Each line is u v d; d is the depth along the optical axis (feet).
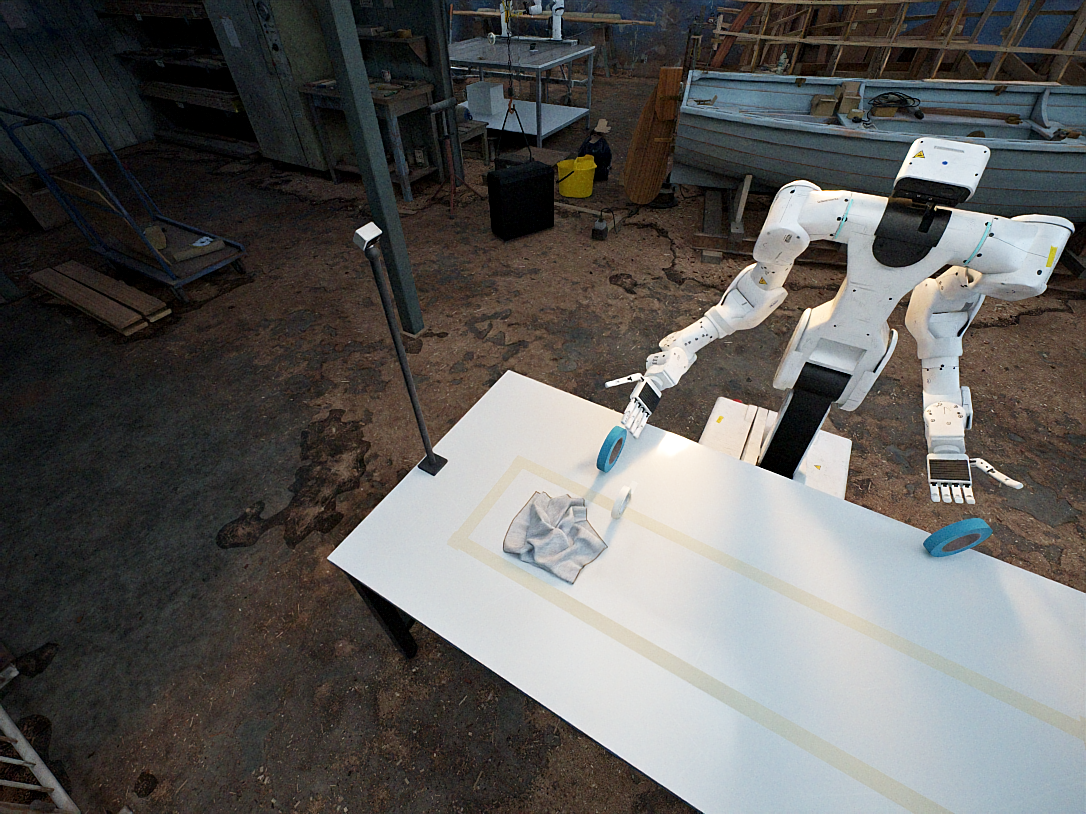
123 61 17.125
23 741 4.408
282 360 9.056
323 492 6.876
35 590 5.881
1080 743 2.743
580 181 14.097
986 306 9.923
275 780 4.515
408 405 8.134
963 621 3.243
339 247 12.357
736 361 8.847
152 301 9.822
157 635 5.480
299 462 7.278
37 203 13.044
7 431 7.828
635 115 21.008
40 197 13.061
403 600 3.405
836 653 3.113
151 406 8.206
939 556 3.568
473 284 10.939
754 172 10.435
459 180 13.722
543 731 4.770
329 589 5.846
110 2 16.313
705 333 4.524
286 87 13.788
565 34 28.520
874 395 8.150
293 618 5.601
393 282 8.788
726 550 3.646
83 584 5.929
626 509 3.918
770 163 9.985
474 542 3.724
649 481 4.116
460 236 12.708
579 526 3.729
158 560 6.150
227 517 6.598
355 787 4.471
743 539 3.710
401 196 14.663
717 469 4.198
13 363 9.112
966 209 9.669
